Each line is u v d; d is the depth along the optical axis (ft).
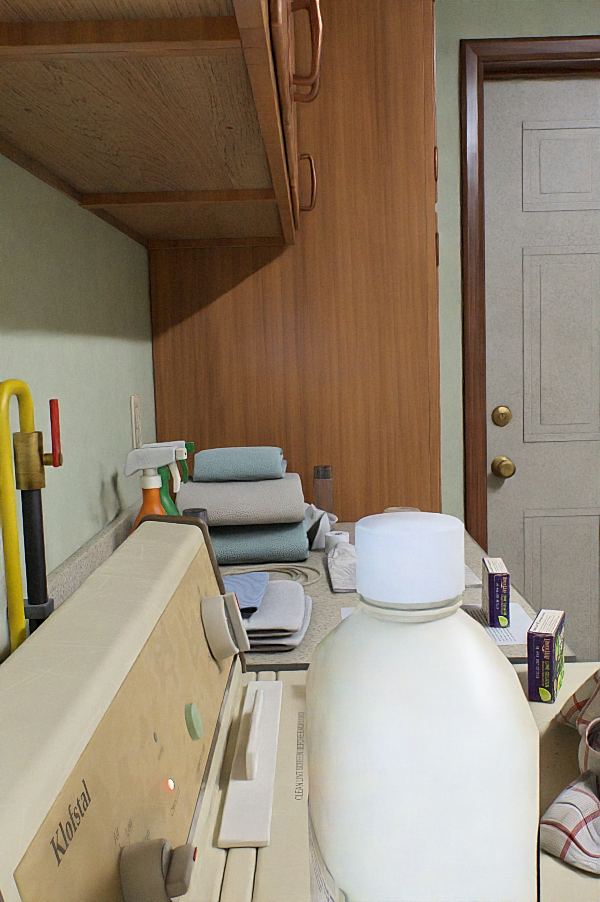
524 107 8.201
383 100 5.978
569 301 8.375
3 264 3.203
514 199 8.286
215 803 2.356
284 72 2.607
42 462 3.113
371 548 1.294
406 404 6.187
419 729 1.166
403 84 5.967
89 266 4.463
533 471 8.548
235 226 5.446
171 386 6.174
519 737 1.190
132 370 5.463
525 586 8.653
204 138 3.235
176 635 2.379
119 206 4.311
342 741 1.206
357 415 6.195
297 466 6.232
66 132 3.093
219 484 5.157
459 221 7.972
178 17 2.079
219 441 6.214
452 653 1.248
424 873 1.149
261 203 4.343
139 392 5.665
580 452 8.529
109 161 3.564
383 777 1.147
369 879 1.170
